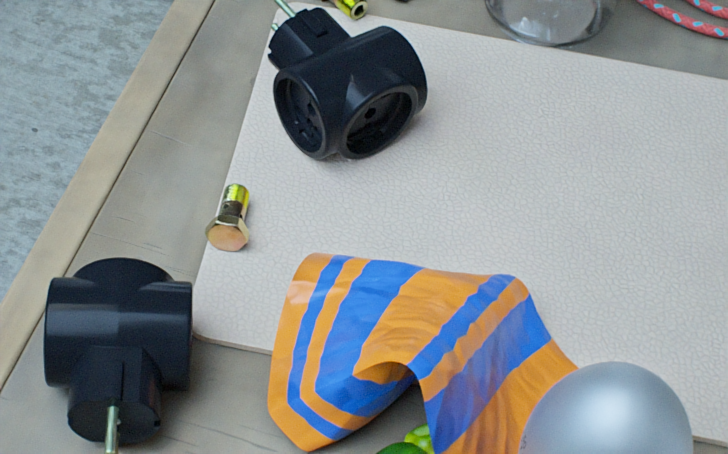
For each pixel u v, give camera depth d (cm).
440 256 71.1
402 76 72.4
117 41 205.0
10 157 191.3
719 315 69.9
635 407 57.1
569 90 78.2
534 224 72.6
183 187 73.3
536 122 76.7
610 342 68.6
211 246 70.6
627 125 76.9
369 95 70.9
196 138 75.3
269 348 67.3
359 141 74.1
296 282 67.2
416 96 73.1
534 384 66.0
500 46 79.9
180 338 62.9
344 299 65.0
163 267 70.3
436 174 74.2
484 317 64.1
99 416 62.0
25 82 199.4
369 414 63.4
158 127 75.6
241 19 80.6
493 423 63.3
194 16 80.6
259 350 67.5
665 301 70.2
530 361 66.5
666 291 70.6
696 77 79.3
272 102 76.5
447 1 82.4
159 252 70.8
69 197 72.5
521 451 60.9
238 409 65.8
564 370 67.1
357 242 71.3
